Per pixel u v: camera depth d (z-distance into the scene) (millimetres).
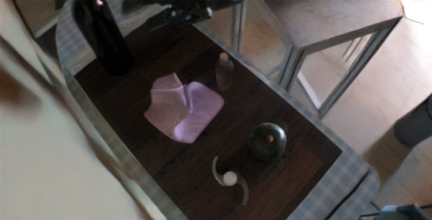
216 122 535
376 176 481
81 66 606
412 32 1781
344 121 1476
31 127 257
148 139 523
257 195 475
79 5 393
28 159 197
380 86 1572
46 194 184
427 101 1140
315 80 1591
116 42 498
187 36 629
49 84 543
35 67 511
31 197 159
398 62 1654
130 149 514
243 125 532
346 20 645
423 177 1316
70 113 548
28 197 155
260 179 487
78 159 349
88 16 407
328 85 1576
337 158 499
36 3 840
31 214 143
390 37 1750
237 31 1005
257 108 546
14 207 131
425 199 1262
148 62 600
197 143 518
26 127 242
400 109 1501
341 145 511
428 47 1721
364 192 469
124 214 349
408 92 1552
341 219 451
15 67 348
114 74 574
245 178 488
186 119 537
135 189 589
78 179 286
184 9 370
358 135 1438
